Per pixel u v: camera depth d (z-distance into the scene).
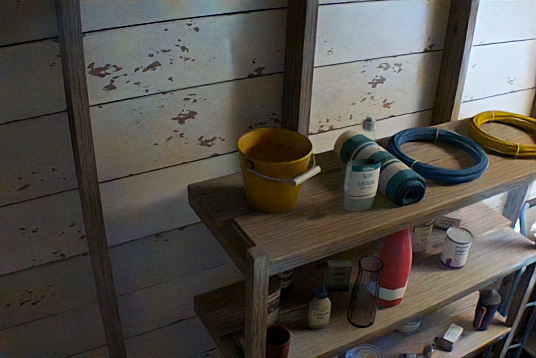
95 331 1.641
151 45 1.307
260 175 1.259
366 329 1.553
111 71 1.288
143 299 1.676
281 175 1.275
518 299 2.024
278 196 1.315
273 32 1.456
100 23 1.220
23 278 1.427
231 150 1.575
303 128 1.546
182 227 1.621
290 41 1.464
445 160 1.612
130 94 1.341
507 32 1.924
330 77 1.625
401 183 1.363
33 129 1.257
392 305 1.626
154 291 1.682
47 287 1.479
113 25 1.238
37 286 1.461
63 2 1.070
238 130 1.555
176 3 1.288
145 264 1.614
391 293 1.590
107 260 1.429
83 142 1.242
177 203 1.569
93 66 1.259
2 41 1.125
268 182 1.285
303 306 1.628
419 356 1.928
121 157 1.412
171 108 1.418
